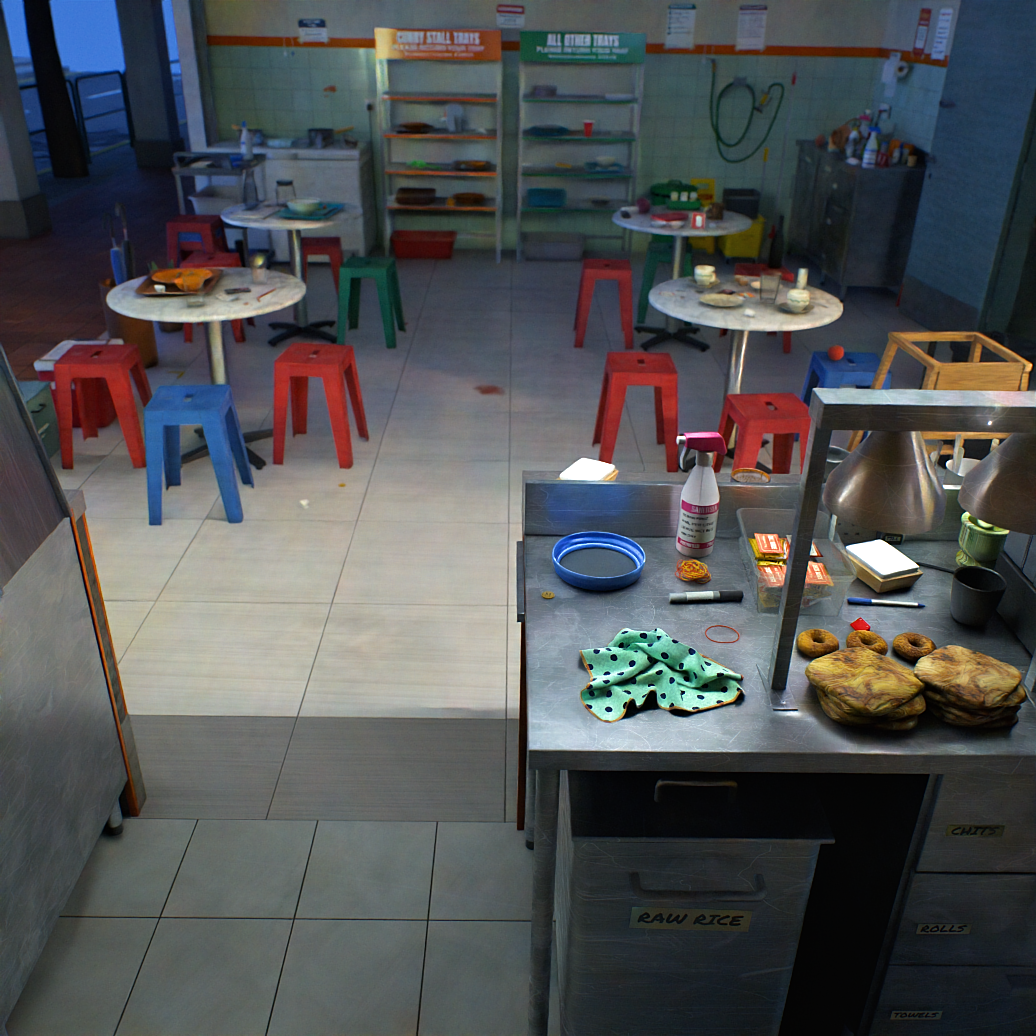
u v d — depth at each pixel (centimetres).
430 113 768.1
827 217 704.3
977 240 573.0
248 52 748.1
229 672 298.8
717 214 558.4
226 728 275.8
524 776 235.1
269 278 427.4
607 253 811.4
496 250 771.8
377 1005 200.4
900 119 708.8
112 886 226.2
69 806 206.8
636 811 157.6
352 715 281.7
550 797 154.9
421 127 750.5
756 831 154.2
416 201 757.7
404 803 251.1
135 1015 197.7
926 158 610.7
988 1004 174.1
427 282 718.0
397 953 211.5
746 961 167.4
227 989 203.1
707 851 155.2
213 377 423.5
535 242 771.9
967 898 161.5
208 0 732.0
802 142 762.0
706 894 153.7
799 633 171.7
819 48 748.2
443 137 732.6
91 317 625.9
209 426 367.4
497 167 742.6
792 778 164.9
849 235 662.2
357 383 441.7
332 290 693.6
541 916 167.5
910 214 654.7
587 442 460.1
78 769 210.9
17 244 805.0
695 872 157.4
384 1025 196.5
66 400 412.9
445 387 522.7
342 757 265.9
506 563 359.5
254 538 373.0
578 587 184.1
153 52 1119.9
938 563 194.3
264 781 257.5
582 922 163.0
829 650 163.8
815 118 771.1
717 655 165.5
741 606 179.2
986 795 150.9
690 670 157.3
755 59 751.3
